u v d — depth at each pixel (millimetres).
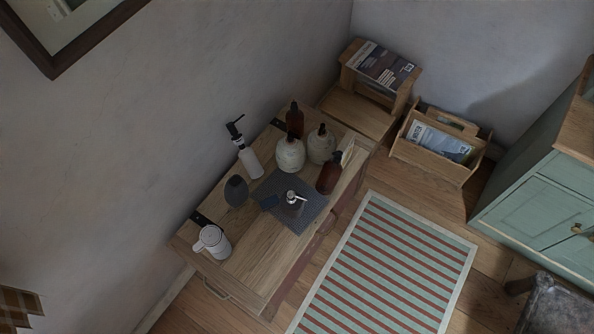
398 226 1860
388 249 1808
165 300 1653
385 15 1728
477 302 1691
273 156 1517
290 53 1501
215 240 1181
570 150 1138
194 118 1165
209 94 1168
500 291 1710
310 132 1436
